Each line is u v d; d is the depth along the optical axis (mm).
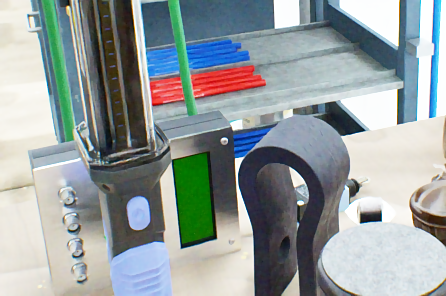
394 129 833
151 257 442
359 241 413
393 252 403
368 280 382
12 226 681
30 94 3229
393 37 2210
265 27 1717
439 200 492
